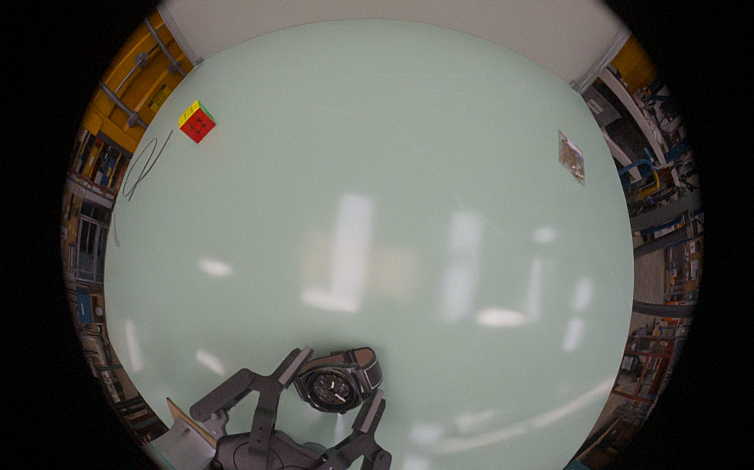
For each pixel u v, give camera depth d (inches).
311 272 7.20
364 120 8.85
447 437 5.49
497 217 7.79
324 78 9.82
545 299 6.95
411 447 5.38
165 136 9.57
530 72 11.55
